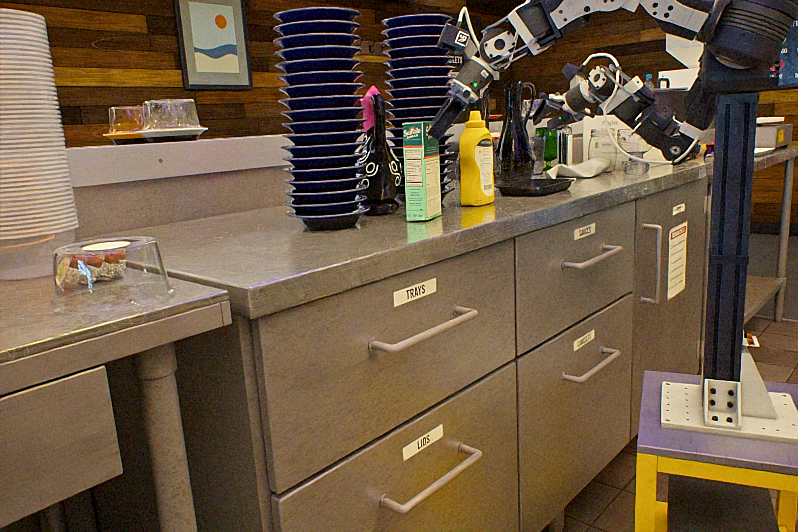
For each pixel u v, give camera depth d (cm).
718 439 113.4
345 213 106.7
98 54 345.1
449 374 105.4
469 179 127.5
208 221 129.5
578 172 171.3
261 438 80.0
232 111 411.3
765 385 134.0
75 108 339.6
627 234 156.4
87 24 339.9
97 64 345.2
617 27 572.3
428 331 93.0
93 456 61.7
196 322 68.5
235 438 81.7
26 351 56.1
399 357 95.2
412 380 98.1
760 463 105.6
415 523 102.5
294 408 80.6
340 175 106.9
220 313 70.7
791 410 120.4
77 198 117.6
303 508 83.5
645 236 165.6
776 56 93.0
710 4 92.2
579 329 141.3
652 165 194.7
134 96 362.8
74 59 336.2
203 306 69.0
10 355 55.2
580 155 260.3
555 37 108.4
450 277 102.8
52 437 58.6
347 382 87.3
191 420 89.2
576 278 137.5
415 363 98.3
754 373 117.0
